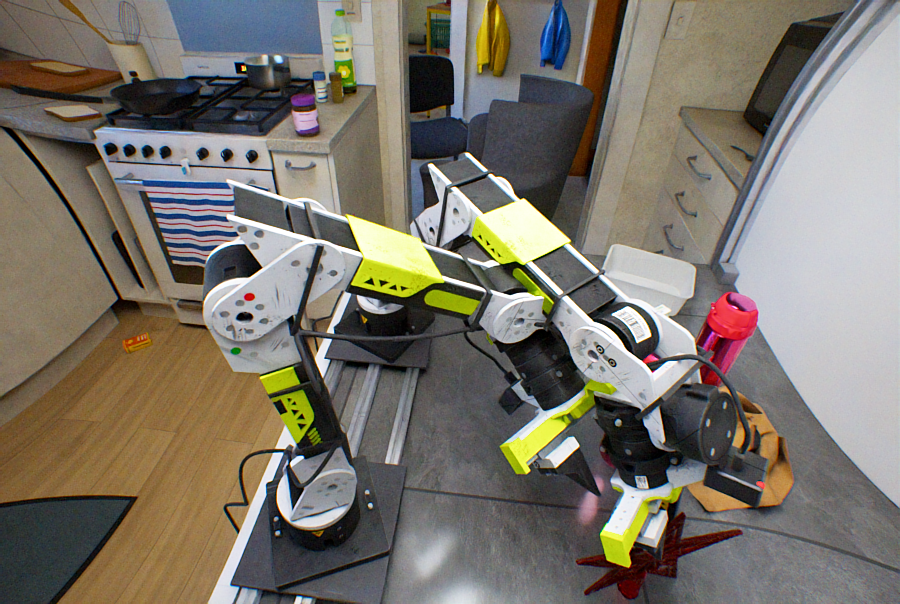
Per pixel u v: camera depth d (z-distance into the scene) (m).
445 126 2.746
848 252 0.758
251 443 1.633
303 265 0.332
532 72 3.252
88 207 1.750
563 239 0.482
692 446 0.369
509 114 1.640
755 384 0.845
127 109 1.475
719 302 0.682
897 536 0.664
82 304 1.806
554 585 0.583
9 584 1.327
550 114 1.624
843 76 0.835
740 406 0.380
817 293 0.807
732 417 0.390
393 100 1.899
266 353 0.375
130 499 1.458
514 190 1.727
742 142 1.502
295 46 1.820
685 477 0.429
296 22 1.763
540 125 1.638
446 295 0.398
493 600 0.569
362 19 1.730
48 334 1.688
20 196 1.573
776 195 0.942
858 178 0.764
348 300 0.969
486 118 2.197
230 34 1.816
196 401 1.765
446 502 0.667
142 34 1.858
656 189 2.017
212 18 1.787
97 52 1.931
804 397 0.817
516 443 0.469
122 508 1.433
